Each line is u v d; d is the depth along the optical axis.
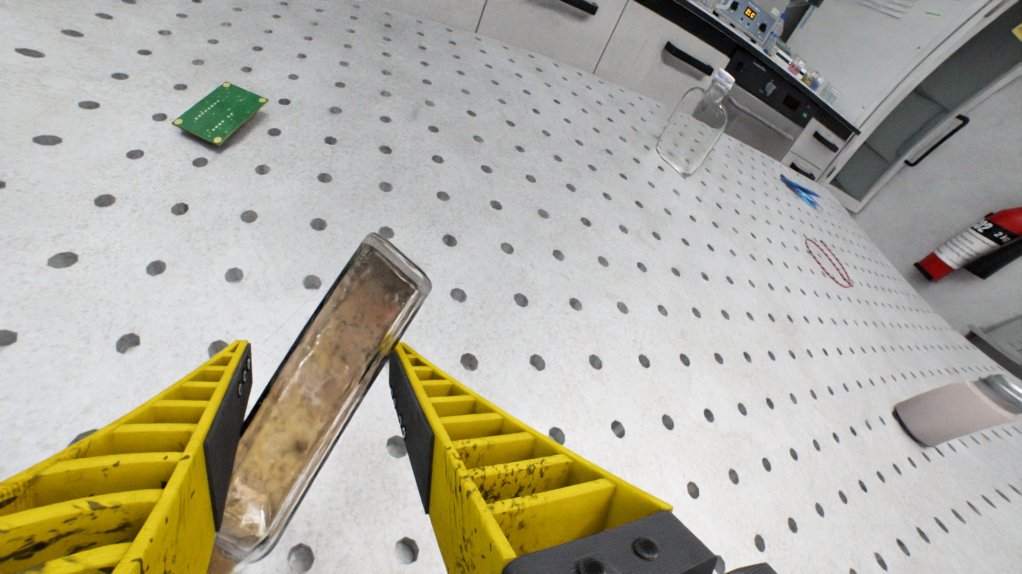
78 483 0.055
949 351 0.743
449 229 0.338
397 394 0.125
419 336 0.265
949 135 1.641
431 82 0.489
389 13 0.593
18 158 0.220
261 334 0.222
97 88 0.279
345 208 0.308
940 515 0.365
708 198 0.613
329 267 0.270
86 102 0.268
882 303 0.736
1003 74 1.526
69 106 0.258
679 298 0.408
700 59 1.203
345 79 0.423
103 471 0.056
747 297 0.472
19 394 0.155
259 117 0.333
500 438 0.089
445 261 0.315
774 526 0.274
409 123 0.413
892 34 1.471
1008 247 1.465
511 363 0.280
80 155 0.237
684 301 0.408
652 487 0.260
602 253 0.401
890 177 1.864
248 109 0.316
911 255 1.795
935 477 0.407
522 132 0.494
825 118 1.490
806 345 0.466
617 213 0.462
